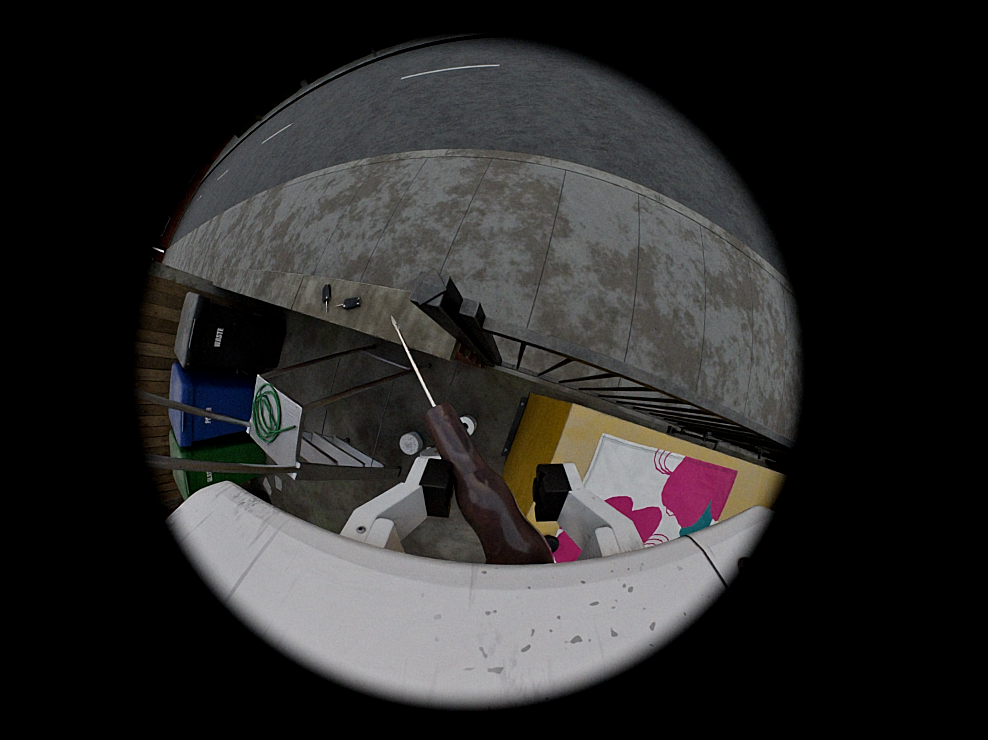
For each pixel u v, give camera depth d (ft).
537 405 2.343
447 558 3.930
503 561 0.200
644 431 0.851
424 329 2.075
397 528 0.207
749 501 0.615
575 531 0.203
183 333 2.351
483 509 0.231
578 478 0.232
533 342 1.297
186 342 2.354
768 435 0.824
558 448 0.930
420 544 4.064
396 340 2.123
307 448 2.515
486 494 0.240
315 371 4.849
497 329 1.342
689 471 0.767
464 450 0.278
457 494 0.257
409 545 4.108
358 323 2.229
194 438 2.749
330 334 4.823
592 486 0.878
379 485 4.323
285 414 1.839
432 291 0.971
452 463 0.273
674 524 0.749
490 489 0.244
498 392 4.003
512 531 0.218
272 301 2.631
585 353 1.234
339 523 4.490
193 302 2.353
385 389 4.423
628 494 0.835
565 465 0.257
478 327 1.336
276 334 4.835
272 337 4.723
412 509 0.224
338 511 4.508
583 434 0.912
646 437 0.846
